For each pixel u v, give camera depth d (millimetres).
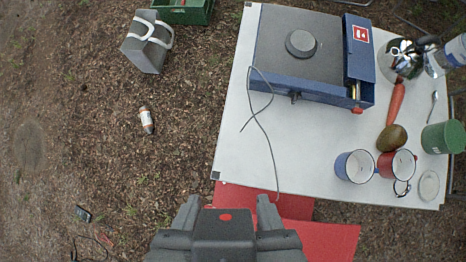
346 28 475
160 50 1317
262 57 511
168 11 1295
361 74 450
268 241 114
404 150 419
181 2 1443
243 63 593
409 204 456
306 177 520
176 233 125
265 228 144
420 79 504
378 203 475
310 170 521
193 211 174
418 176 464
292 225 557
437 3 1184
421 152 473
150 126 1293
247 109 570
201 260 87
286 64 499
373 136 507
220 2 1438
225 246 86
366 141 508
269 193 1173
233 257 86
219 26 1402
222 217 108
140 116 1374
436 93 483
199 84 1349
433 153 442
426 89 496
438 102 483
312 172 520
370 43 458
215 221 104
